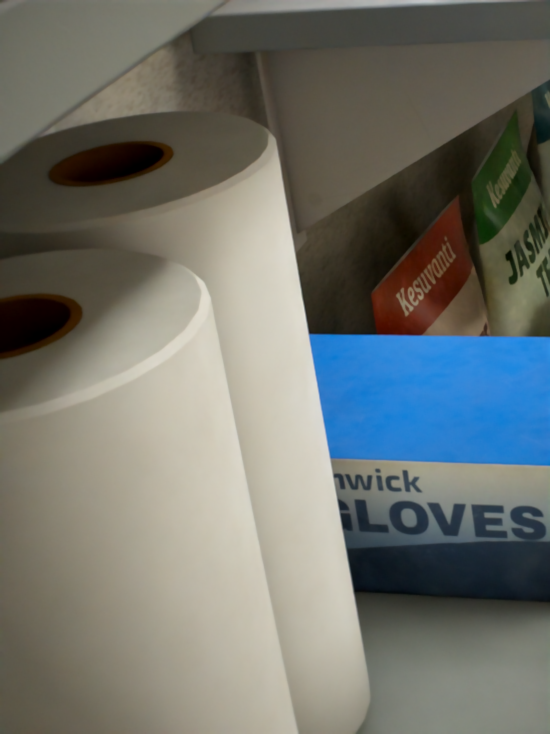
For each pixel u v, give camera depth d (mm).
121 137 602
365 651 696
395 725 649
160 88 904
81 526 427
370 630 709
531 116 1616
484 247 1136
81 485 423
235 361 561
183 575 449
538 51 954
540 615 705
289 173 1028
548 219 1245
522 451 696
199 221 539
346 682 635
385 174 1011
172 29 294
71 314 461
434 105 985
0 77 242
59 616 433
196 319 450
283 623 601
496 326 1159
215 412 458
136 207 533
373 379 772
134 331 447
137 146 592
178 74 924
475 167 1446
